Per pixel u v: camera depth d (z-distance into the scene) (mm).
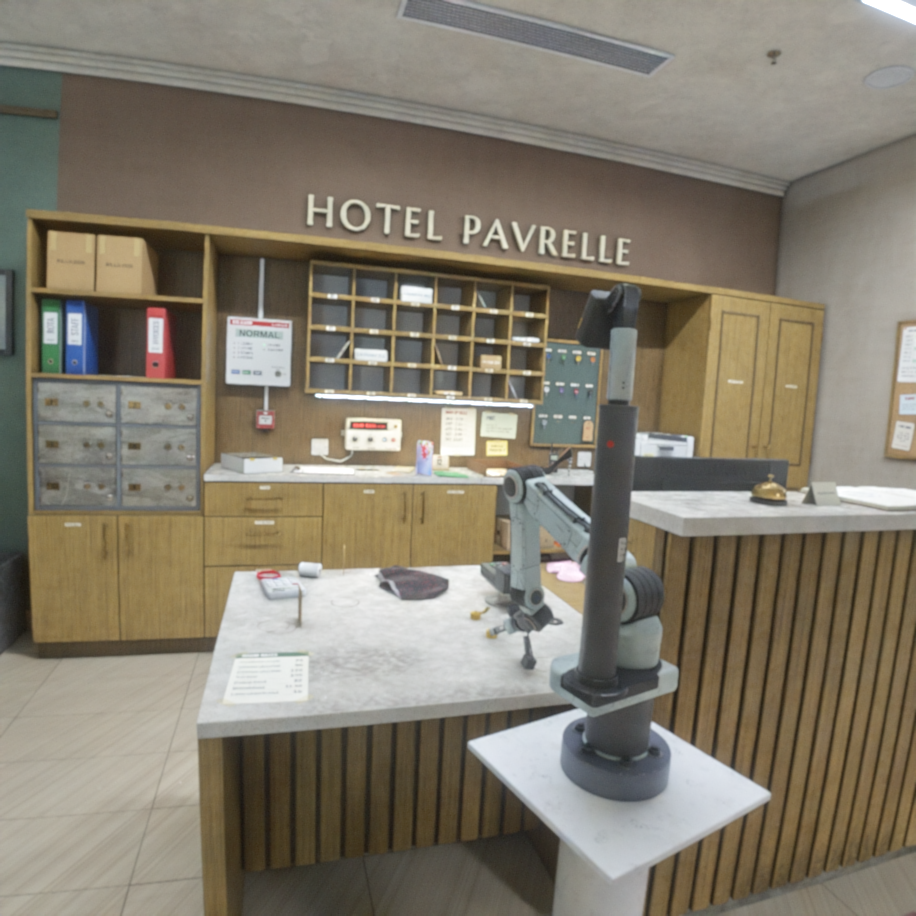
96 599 2660
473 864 1630
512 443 3605
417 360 3383
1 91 2682
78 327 2579
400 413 3394
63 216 2450
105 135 2837
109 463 2647
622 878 703
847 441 3491
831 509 1350
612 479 767
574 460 3734
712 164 3726
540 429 3628
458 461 3522
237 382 3061
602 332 796
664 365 3824
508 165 3427
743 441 3565
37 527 2558
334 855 1485
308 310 2983
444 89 3016
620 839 764
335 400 3284
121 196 2891
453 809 1565
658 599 872
